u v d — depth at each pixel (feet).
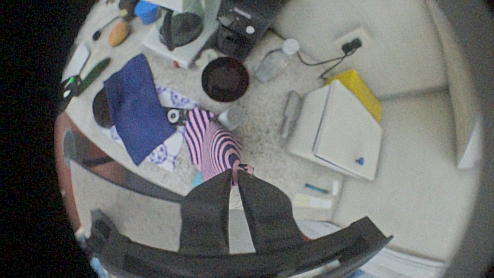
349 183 2.014
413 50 0.993
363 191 1.772
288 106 1.556
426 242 0.784
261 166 1.389
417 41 0.867
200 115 1.002
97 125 0.429
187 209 0.166
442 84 1.087
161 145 0.877
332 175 1.941
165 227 1.014
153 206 0.975
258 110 1.384
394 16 0.782
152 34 0.641
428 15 0.538
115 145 0.588
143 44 0.617
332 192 1.945
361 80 1.573
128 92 0.644
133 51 0.617
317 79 1.827
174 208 1.125
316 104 1.383
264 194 0.248
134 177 1.845
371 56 1.384
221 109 1.188
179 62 0.862
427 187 1.080
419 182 1.188
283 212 0.223
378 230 0.211
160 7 0.381
